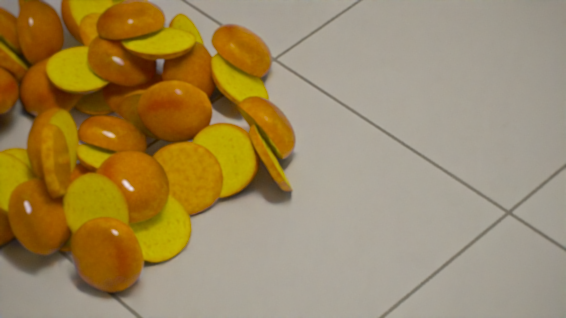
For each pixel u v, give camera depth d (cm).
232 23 235.1
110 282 196.2
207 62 219.6
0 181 201.8
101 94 224.2
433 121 217.6
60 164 199.1
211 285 199.4
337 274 199.3
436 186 208.9
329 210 207.1
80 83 216.7
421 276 198.1
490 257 199.6
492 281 196.8
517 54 226.1
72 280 201.6
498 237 201.8
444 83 222.8
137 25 214.8
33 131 201.7
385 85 223.3
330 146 215.5
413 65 225.9
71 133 207.8
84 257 195.8
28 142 201.9
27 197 198.5
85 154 207.2
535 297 194.5
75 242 196.6
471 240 201.8
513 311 193.2
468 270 198.3
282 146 208.4
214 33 223.0
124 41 216.0
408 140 215.3
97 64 216.2
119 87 219.4
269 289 198.3
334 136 216.8
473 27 230.8
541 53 225.9
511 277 197.0
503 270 197.9
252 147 206.8
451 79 223.3
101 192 198.1
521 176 209.1
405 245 202.0
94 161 205.9
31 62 225.0
